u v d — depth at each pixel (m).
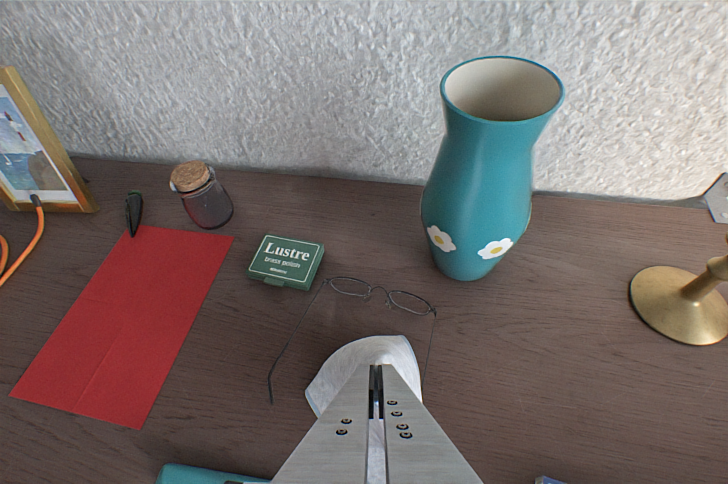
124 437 0.360
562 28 0.345
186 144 0.590
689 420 0.320
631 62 0.355
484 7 0.345
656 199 0.478
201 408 0.369
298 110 0.489
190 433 0.356
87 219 0.546
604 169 0.459
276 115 0.503
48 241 0.528
